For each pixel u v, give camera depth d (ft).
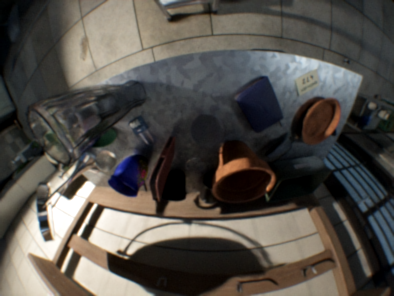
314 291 0.387
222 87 0.690
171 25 1.978
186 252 1.094
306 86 0.583
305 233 0.945
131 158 0.989
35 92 2.650
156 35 2.131
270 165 1.069
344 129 2.604
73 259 0.832
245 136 0.916
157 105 0.795
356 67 1.495
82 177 2.279
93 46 2.101
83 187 2.093
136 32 2.038
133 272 0.777
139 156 1.075
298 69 0.532
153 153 1.110
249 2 1.445
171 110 0.817
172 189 1.281
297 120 0.767
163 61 0.602
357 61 1.354
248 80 0.642
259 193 0.780
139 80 0.678
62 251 0.753
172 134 0.953
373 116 1.737
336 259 0.446
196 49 2.361
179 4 1.316
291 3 1.176
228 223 1.327
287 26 1.626
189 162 1.156
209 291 0.633
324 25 1.217
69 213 1.492
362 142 1.821
